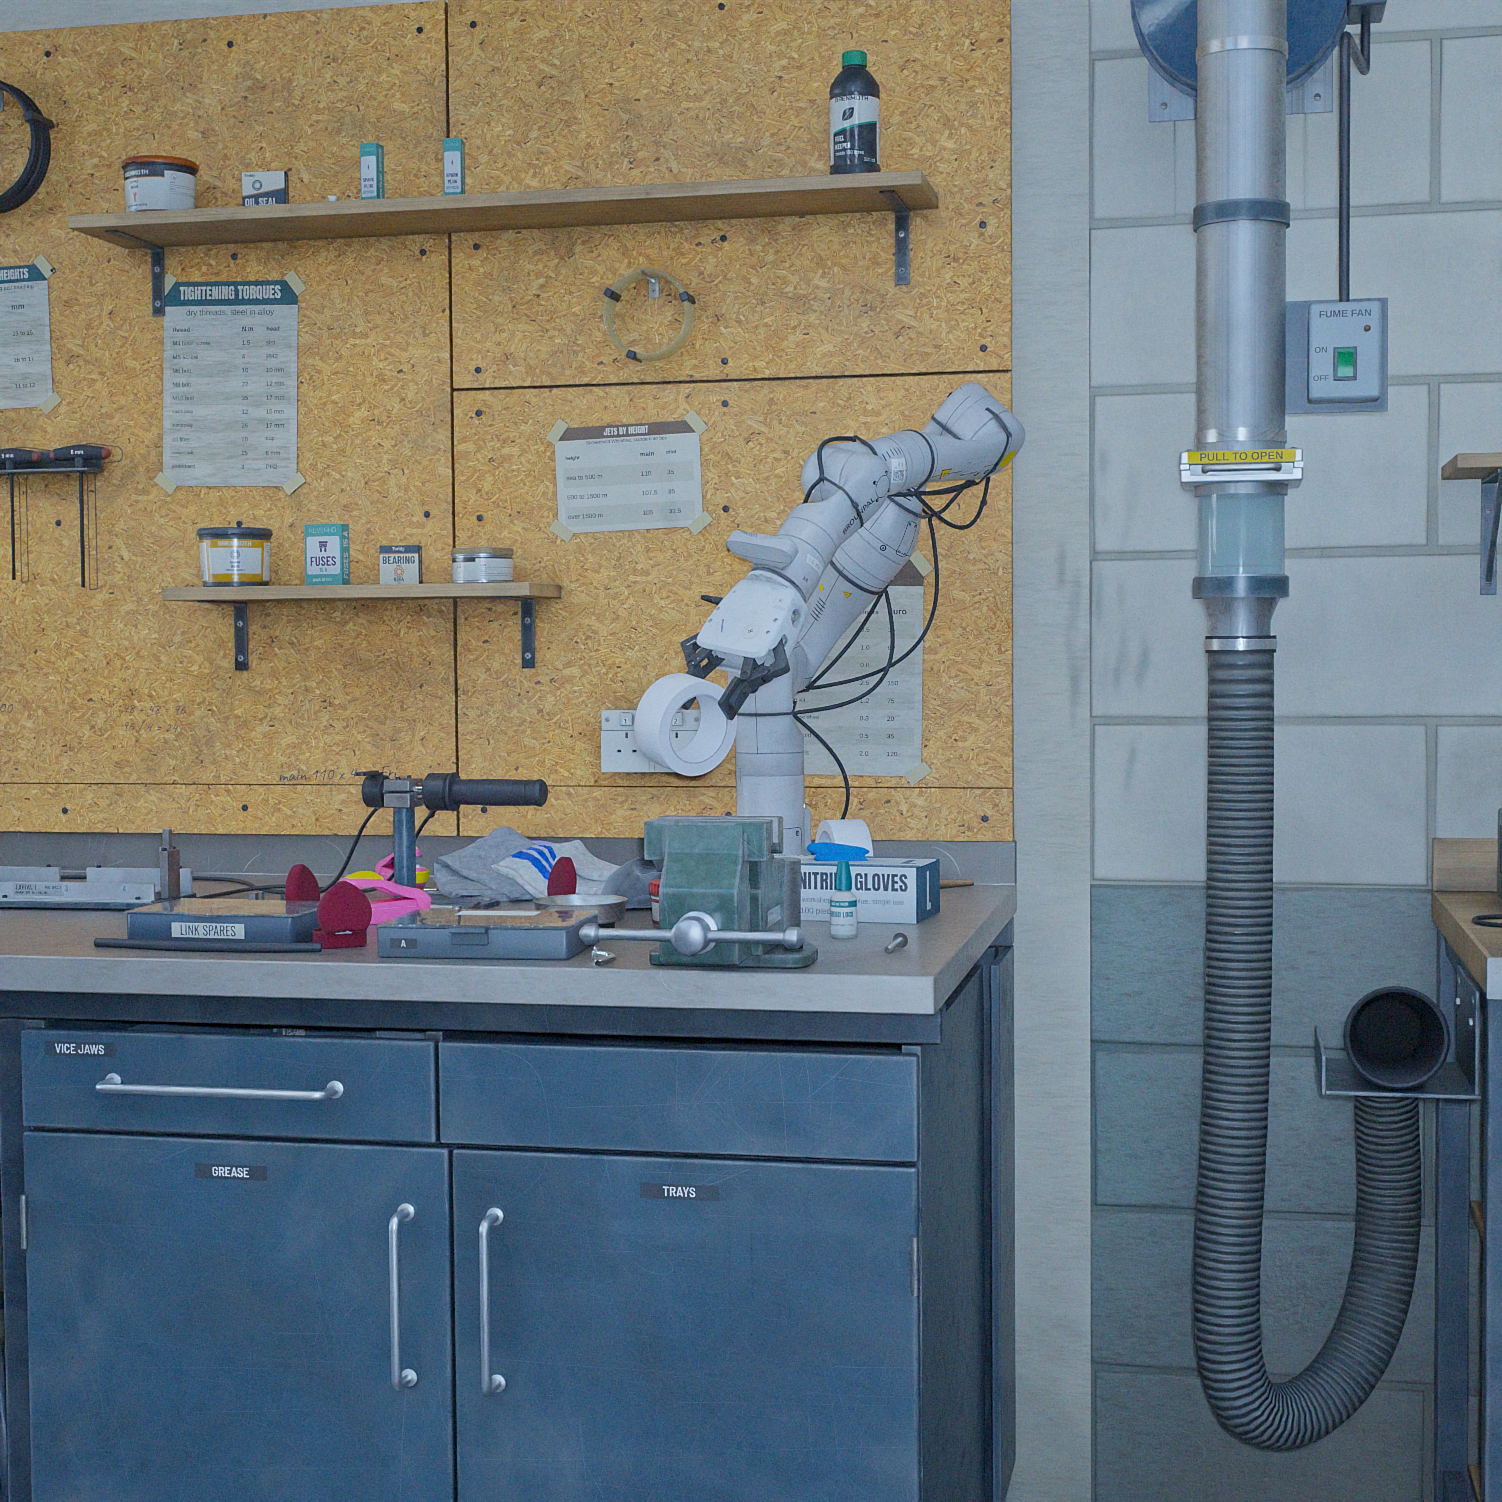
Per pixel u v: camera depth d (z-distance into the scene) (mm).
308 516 3240
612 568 3148
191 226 3109
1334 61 2948
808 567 2547
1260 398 2536
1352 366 2523
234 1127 2430
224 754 3285
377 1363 2408
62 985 2427
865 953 2393
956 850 3081
